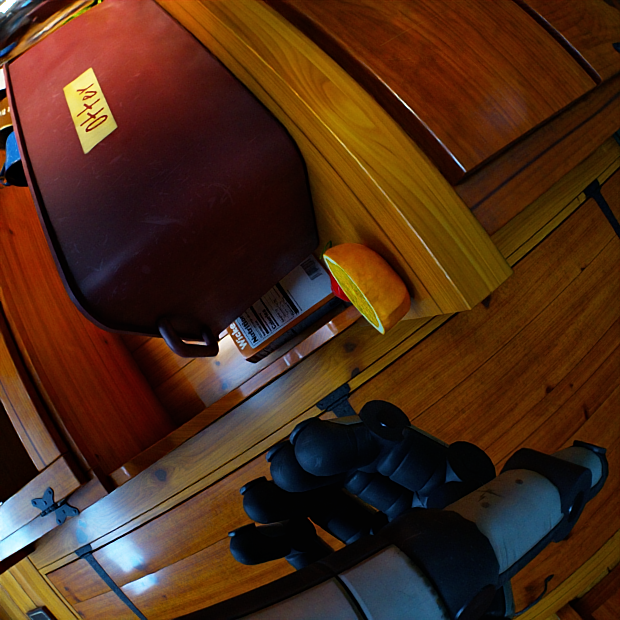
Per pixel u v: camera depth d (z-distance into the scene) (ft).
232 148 0.753
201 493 2.186
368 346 2.207
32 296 1.568
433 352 2.189
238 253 1.001
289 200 0.942
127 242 0.722
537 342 2.162
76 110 0.794
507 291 2.193
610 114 0.658
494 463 2.122
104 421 1.571
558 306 2.170
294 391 2.207
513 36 0.611
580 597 2.036
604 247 2.182
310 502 0.453
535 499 0.231
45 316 1.595
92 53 0.840
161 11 0.862
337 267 0.753
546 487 0.242
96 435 1.448
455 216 0.542
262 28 0.580
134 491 2.202
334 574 0.184
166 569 2.154
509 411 2.142
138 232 0.725
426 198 0.545
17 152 1.430
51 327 1.598
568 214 2.206
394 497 0.424
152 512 2.188
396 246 0.664
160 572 2.153
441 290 0.596
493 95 0.602
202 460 2.200
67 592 2.158
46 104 0.810
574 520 0.252
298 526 0.466
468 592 0.165
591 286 2.166
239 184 0.764
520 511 0.222
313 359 2.215
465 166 0.594
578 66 0.601
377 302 0.699
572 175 2.222
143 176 0.747
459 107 0.602
